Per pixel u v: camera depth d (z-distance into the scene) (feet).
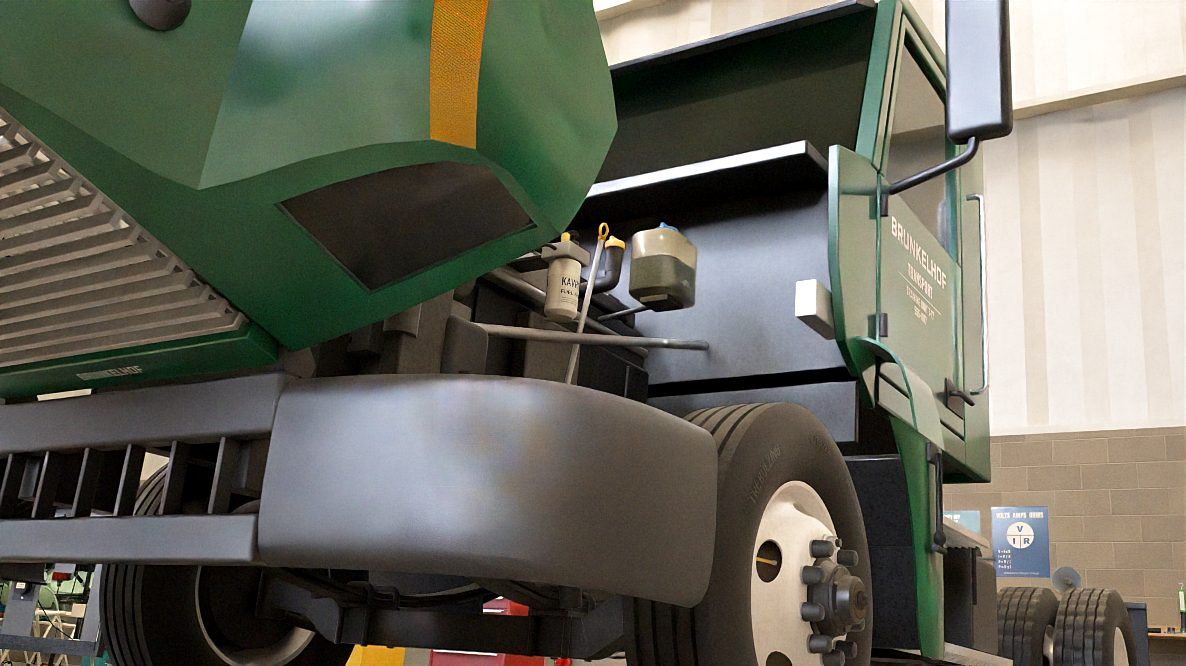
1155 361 29.200
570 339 10.595
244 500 12.949
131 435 8.188
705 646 8.132
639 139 18.834
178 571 12.046
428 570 6.730
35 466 9.128
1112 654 19.127
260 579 13.008
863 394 12.319
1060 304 30.897
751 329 13.070
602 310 13.083
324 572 12.012
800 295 11.718
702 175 13.156
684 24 41.575
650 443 7.231
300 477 7.097
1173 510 27.562
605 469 6.941
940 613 11.409
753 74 16.605
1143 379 29.292
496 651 10.901
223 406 7.698
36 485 9.064
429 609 14.685
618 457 7.017
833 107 17.323
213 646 12.450
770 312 12.997
